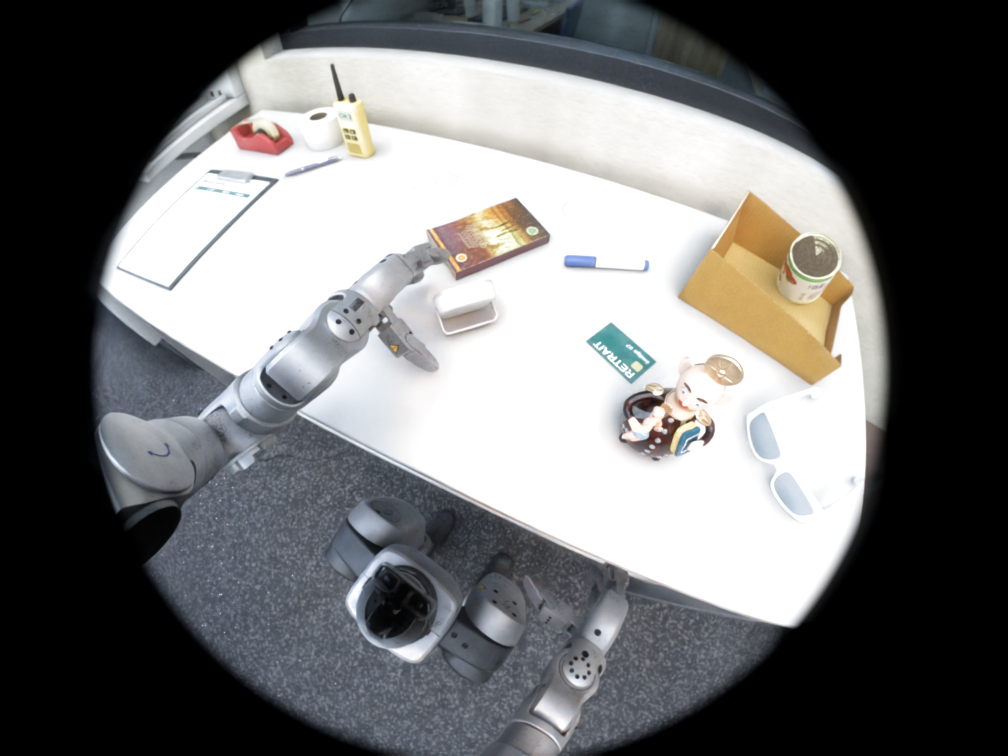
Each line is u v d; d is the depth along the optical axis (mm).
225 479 1211
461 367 466
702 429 426
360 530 504
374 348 480
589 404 442
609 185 659
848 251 559
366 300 342
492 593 500
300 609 1021
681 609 1027
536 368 466
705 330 498
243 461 327
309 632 990
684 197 655
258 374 287
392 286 368
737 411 438
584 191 648
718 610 533
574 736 856
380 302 360
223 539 1111
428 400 443
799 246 438
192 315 508
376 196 638
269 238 588
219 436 308
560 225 600
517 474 401
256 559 1087
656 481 396
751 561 351
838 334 500
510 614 468
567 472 402
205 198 649
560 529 373
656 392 358
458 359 472
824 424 427
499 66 627
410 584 373
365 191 646
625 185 691
